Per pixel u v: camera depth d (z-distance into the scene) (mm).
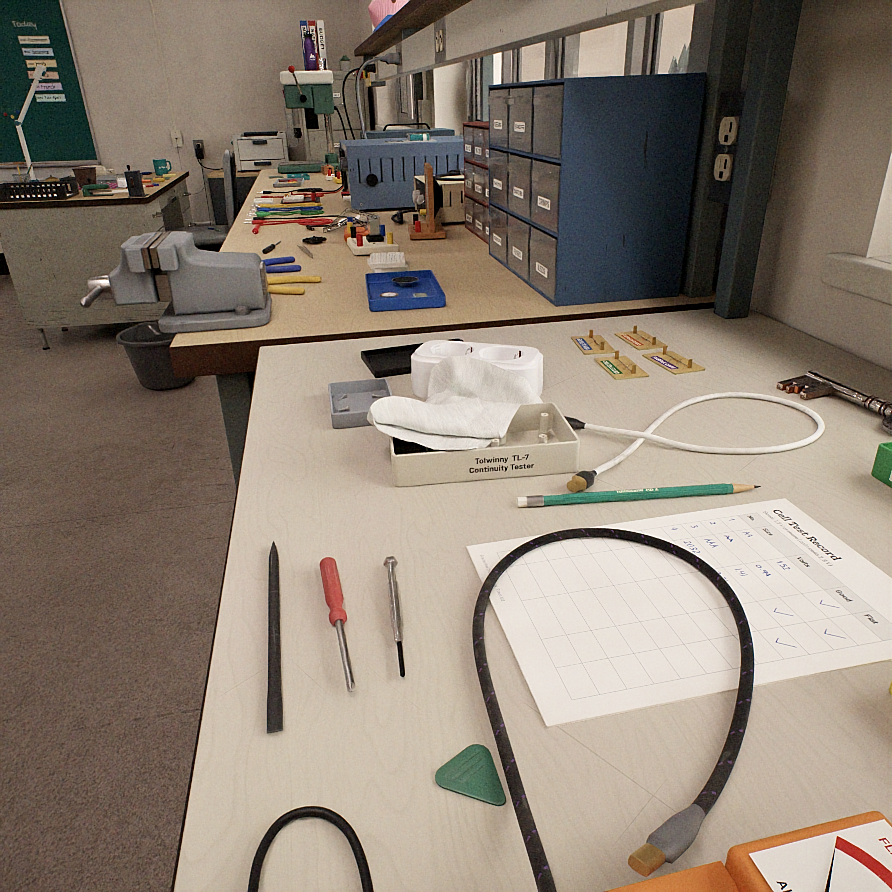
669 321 839
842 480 490
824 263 721
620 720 308
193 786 286
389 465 529
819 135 741
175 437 2734
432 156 1705
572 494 470
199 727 314
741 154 775
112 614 1790
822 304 760
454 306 930
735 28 800
